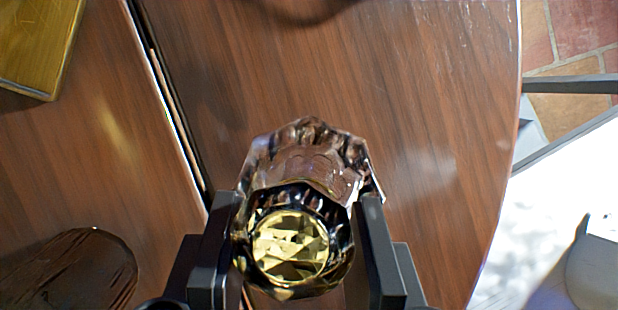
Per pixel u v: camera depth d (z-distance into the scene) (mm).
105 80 358
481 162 396
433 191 397
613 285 541
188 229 385
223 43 361
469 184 398
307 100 374
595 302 573
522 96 975
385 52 372
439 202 399
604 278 553
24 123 359
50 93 353
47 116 359
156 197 378
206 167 377
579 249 593
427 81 379
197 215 383
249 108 371
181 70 361
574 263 595
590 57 1126
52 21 345
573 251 599
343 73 372
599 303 567
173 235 384
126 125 365
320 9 362
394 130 384
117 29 352
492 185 400
